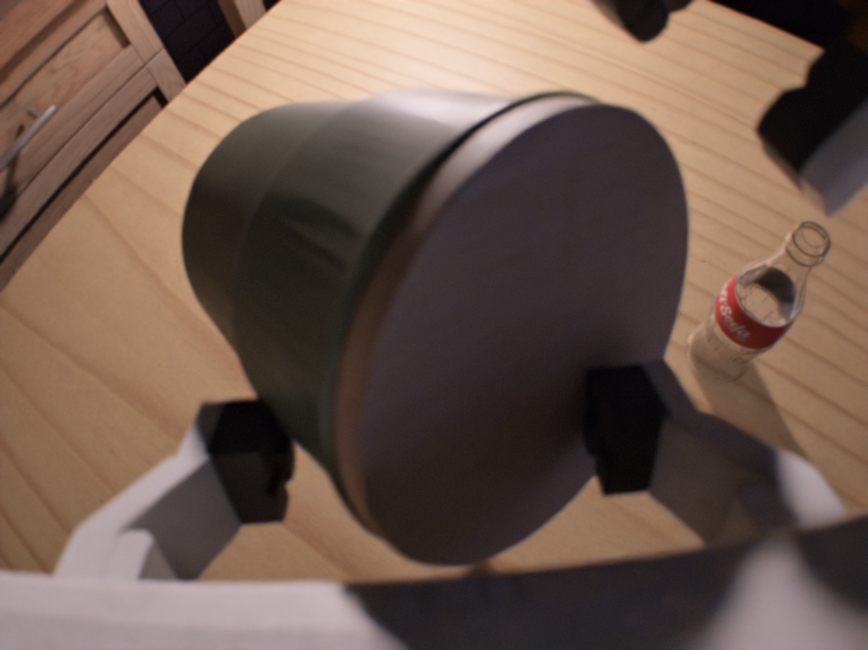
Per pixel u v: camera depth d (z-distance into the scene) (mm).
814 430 391
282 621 52
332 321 69
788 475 69
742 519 67
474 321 74
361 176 77
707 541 84
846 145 61
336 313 68
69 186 676
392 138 79
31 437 482
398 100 90
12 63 517
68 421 483
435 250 64
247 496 94
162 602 55
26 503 456
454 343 73
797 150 66
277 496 95
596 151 77
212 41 1355
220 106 616
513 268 75
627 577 53
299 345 78
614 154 80
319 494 427
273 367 86
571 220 79
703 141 508
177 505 83
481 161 64
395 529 80
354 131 86
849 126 61
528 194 71
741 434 78
